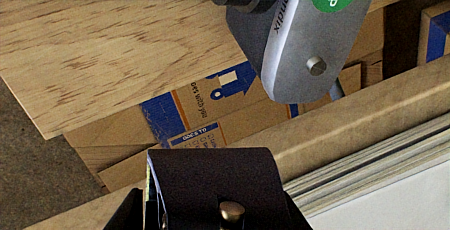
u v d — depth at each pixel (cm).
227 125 128.7
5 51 24.7
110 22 25.6
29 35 24.6
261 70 24.4
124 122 116.3
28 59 25.4
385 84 32.8
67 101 27.8
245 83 121.2
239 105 125.3
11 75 25.7
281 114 133.0
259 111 129.3
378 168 31.6
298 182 31.9
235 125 129.7
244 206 12.2
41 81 26.5
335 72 23.9
